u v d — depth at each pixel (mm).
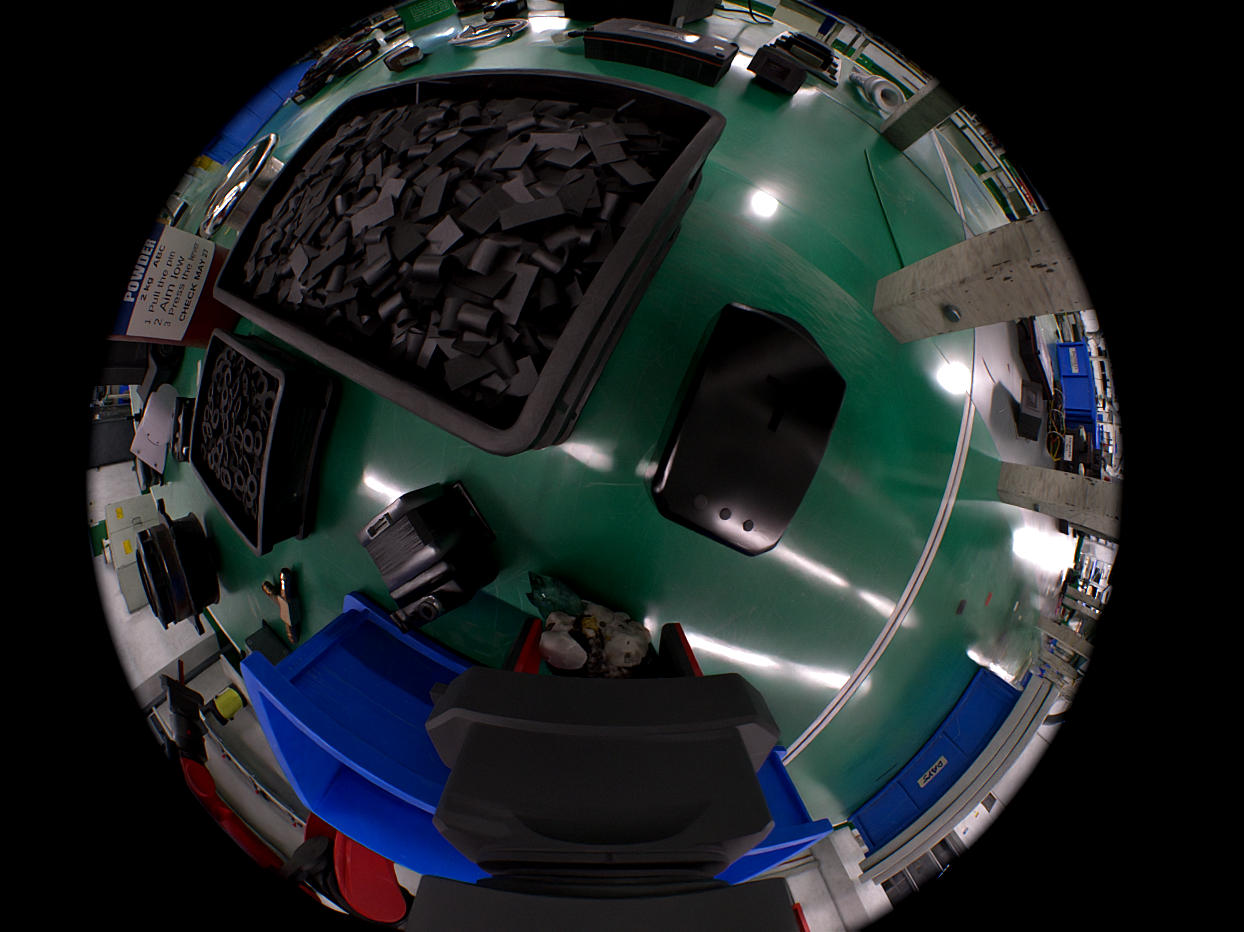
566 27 114
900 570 198
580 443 181
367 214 73
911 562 197
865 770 244
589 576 190
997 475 192
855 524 191
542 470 183
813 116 142
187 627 692
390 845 122
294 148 121
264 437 128
